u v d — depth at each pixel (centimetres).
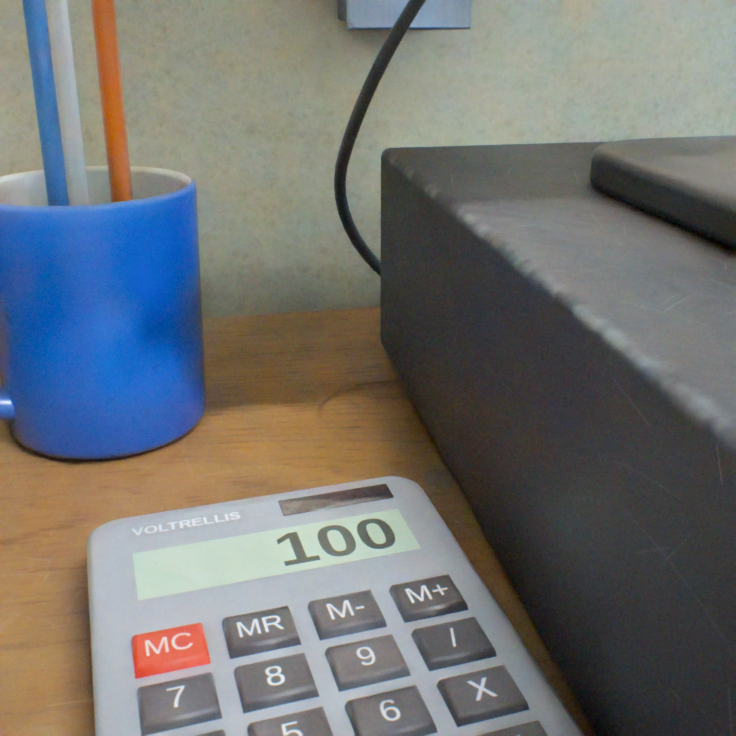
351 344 45.0
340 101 49.6
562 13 50.4
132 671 20.9
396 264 38.5
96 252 30.6
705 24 52.3
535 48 50.8
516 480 24.6
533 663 21.4
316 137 50.0
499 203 29.6
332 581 23.9
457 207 29.3
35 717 21.8
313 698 20.3
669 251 24.1
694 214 25.3
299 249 52.0
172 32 46.7
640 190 28.1
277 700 20.0
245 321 48.2
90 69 46.5
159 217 31.6
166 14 46.3
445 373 31.5
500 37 50.2
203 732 19.3
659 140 33.0
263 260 51.8
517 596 26.2
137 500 31.1
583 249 24.2
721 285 21.3
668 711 16.8
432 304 32.7
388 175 38.9
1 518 30.1
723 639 14.8
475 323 27.5
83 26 45.7
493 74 50.8
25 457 34.0
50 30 32.4
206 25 46.9
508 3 49.6
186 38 46.9
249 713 19.8
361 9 43.7
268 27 47.5
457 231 28.8
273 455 34.2
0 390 34.0
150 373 33.0
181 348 33.9
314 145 50.1
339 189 44.2
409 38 49.2
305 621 22.5
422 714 19.6
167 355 33.4
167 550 25.0
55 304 31.1
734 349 17.4
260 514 26.7
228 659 21.3
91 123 47.4
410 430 36.1
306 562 24.6
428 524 26.4
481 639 21.7
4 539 28.9
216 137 48.9
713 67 53.3
